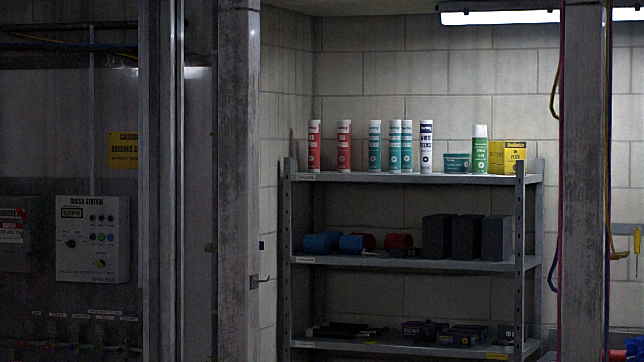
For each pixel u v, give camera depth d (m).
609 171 3.752
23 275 5.808
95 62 5.653
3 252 5.705
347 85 6.230
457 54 6.044
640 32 5.763
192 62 5.497
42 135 5.764
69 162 5.723
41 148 5.767
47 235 5.760
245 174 4.046
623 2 5.264
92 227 5.569
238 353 4.073
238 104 4.047
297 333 6.138
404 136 6.016
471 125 6.032
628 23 5.779
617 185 5.817
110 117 5.647
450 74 6.058
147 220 4.283
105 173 5.664
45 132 5.758
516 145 5.657
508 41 5.962
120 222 5.541
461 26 6.034
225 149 4.066
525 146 5.667
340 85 6.242
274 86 5.828
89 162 5.690
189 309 5.546
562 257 3.728
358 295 6.244
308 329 5.961
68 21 5.701
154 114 4.236
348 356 6.271
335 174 5.779
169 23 4.235
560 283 3.737
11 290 5.831
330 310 6.295
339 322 6.281
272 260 5.838
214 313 4.138
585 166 3.693
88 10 5.666
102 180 5.659
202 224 5.513
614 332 5.812
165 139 4.252
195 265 5.530
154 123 4.237
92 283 5.691
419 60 6.106
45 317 5.776
